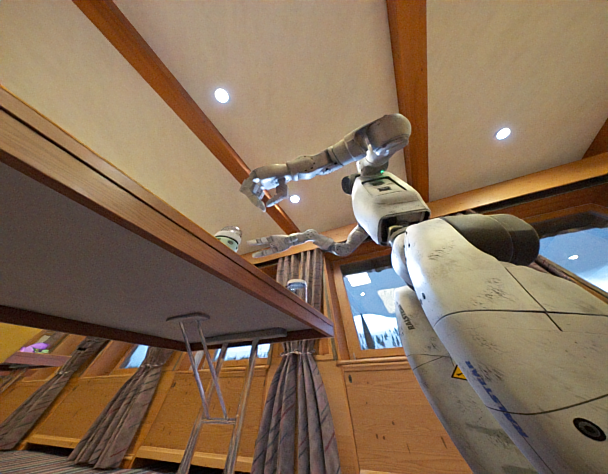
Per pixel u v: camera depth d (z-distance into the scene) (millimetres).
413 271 203
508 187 1982
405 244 255
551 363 98
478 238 183
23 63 1417
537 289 126
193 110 1547
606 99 1629
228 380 1640
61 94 1565
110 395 2017
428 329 298
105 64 1426
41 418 2137
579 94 1599
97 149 1917
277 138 1851
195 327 662
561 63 1446
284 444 1070
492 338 115
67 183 172
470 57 1415
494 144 1917
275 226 2826
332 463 951
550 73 1491
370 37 1331
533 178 1946
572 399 88
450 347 145
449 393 237
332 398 1257
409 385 1162
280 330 663
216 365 656
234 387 1571
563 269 1307
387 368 1268
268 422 1207
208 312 542
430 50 1384
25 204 231
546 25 1295
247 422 1335
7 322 481
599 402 85
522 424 96
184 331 570
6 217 248
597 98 1622
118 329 663
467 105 1653
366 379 1269
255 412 1366
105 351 2713
